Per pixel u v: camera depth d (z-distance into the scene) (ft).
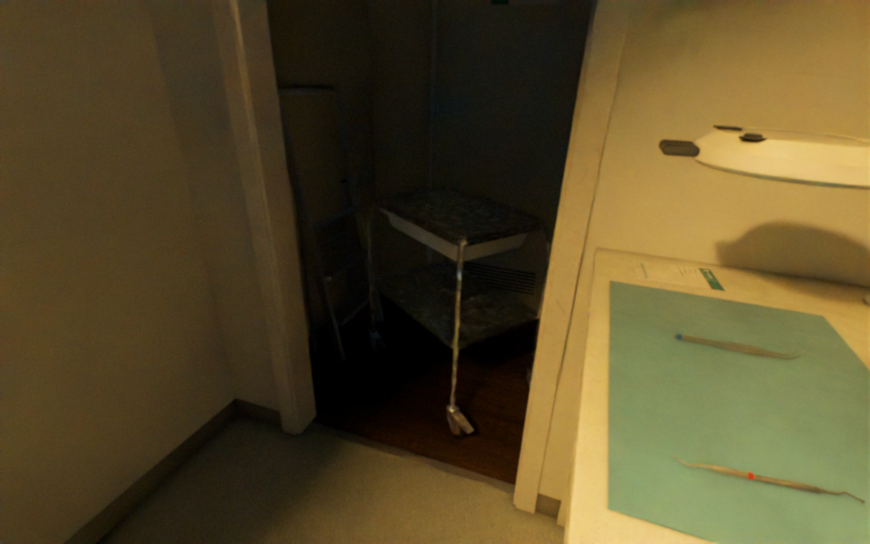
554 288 3.444
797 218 2.757
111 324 3.900
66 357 3.597
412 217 5.174
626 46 2.693
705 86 2.642
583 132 2.923
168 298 4.391
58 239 3.386
